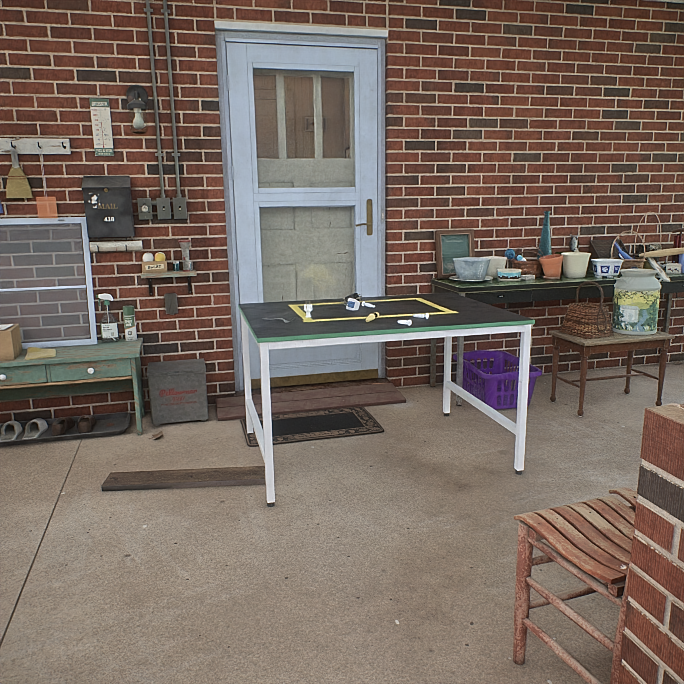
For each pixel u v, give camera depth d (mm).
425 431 3448
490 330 2691
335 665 1719
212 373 3904
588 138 4209
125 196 3468
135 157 3526
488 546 2296
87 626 1894
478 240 4166
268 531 2425
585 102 4147
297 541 2350
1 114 3316
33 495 2758
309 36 3665
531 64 3997
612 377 3805
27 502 2694
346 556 2246
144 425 3611
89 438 3423
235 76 3596
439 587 2057
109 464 3075
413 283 4116
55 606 1991
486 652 1759
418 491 2738
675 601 1080
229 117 3667
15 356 3258
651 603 1134
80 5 3301
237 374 3994
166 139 3547
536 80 4028
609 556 1466
